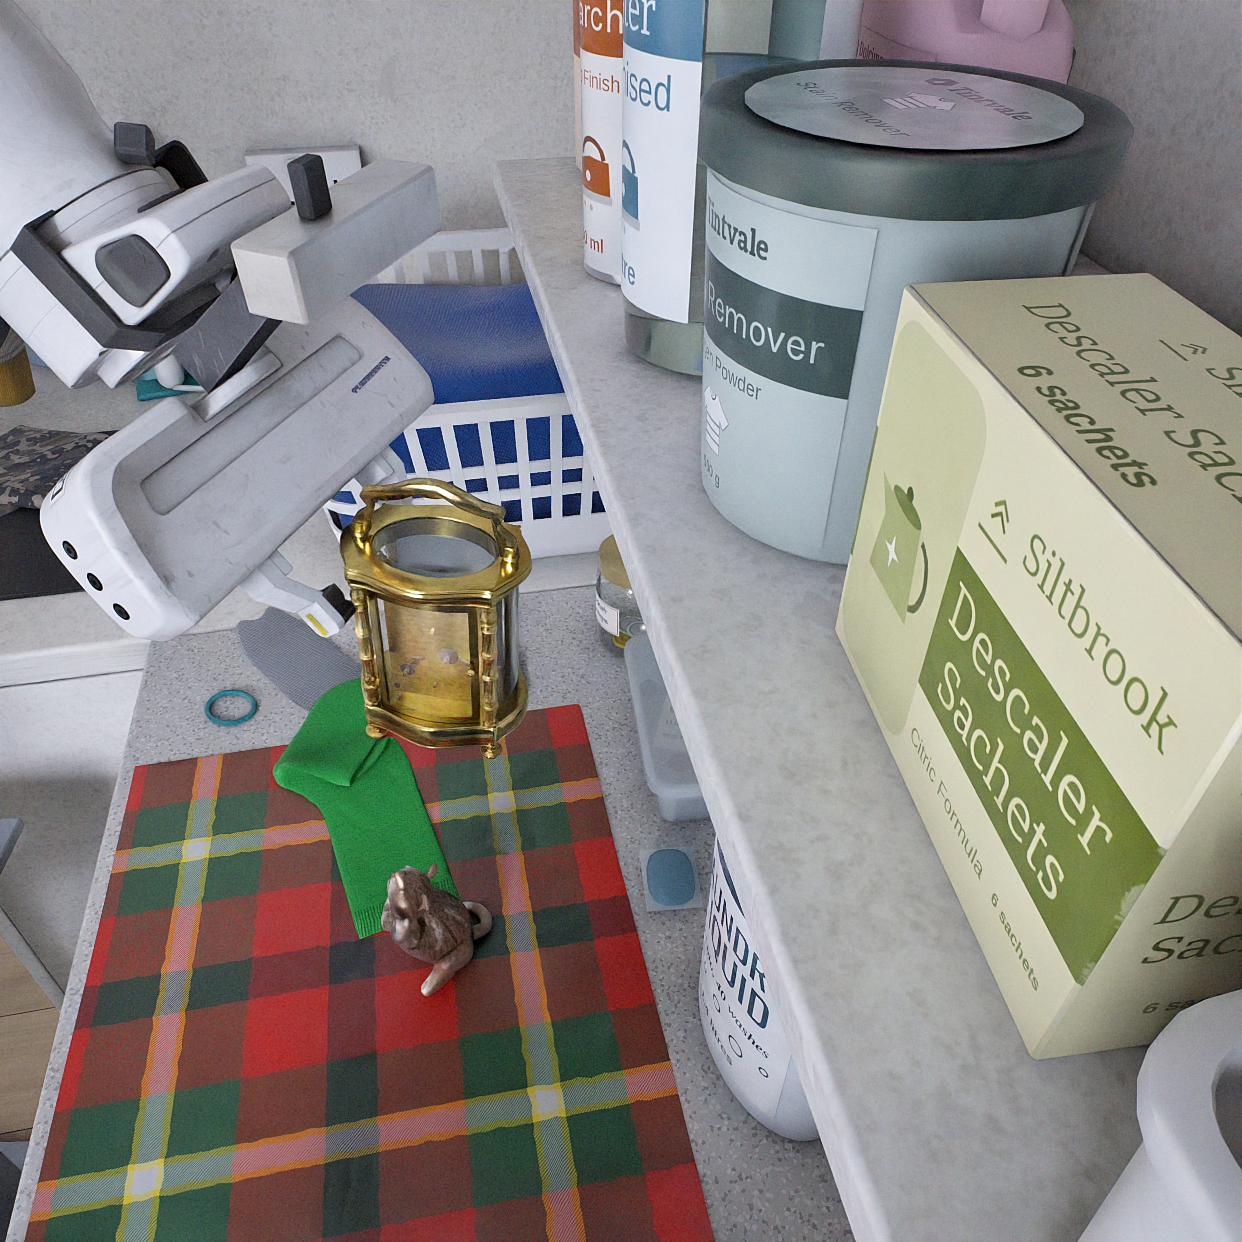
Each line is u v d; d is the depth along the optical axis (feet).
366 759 2.502
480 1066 1.922
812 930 0.695
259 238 1.038
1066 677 0.547
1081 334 0.653
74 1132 1.822
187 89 4.011
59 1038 1.961
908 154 0.743
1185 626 0.446
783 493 0.979
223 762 2.515
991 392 0.604
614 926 2.160
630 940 2.134
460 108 4.263
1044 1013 0.602
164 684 2.735
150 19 3.836
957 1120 0.596
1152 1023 0.609
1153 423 0.561
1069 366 0.616
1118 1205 0.396
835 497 0.958
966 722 0.675
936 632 0.712
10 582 3.063
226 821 2.370
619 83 1.399
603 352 1.404
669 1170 1.780
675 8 1.063
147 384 4.039
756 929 0.727
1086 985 0.561
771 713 0.858
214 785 2.456
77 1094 1.875
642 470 1.162
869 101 0.873
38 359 4.188
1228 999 0.363
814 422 0.910
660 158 1.172
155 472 1.275
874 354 0.850
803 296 0.840
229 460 1.357
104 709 3.018
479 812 2.397
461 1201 1.739
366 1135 1.822
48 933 3.649
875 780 0.800
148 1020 1.989
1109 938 0.529
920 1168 0.575
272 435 1.408
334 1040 1.960
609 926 2.160
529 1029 1.979
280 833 2.346
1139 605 0.478
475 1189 1.754
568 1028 1.981
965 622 0.665
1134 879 0.500
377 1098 1.874
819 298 0.833
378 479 1.587
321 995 2.033
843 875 0.730
